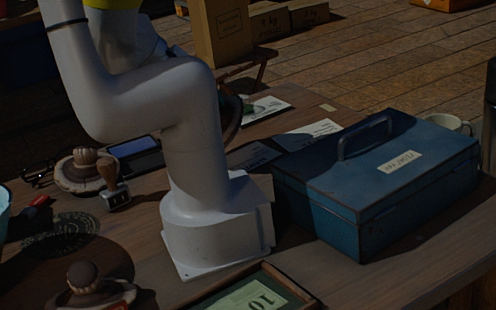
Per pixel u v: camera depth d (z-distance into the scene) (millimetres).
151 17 4975
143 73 707
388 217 782
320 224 824
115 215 968
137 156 1123
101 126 684
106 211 982
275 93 1324
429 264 768
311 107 1236
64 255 885
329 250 822
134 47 853
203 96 728
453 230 823
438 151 843
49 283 831
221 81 2291
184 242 799
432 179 815
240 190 844
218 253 803
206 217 793
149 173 1077
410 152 849
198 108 729
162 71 711
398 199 782
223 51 2333
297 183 833
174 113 718
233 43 2362
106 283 754
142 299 780
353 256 787
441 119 1197
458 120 1164
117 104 680
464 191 877
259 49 2463
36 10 2325
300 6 4126
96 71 669
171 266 834
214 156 768
